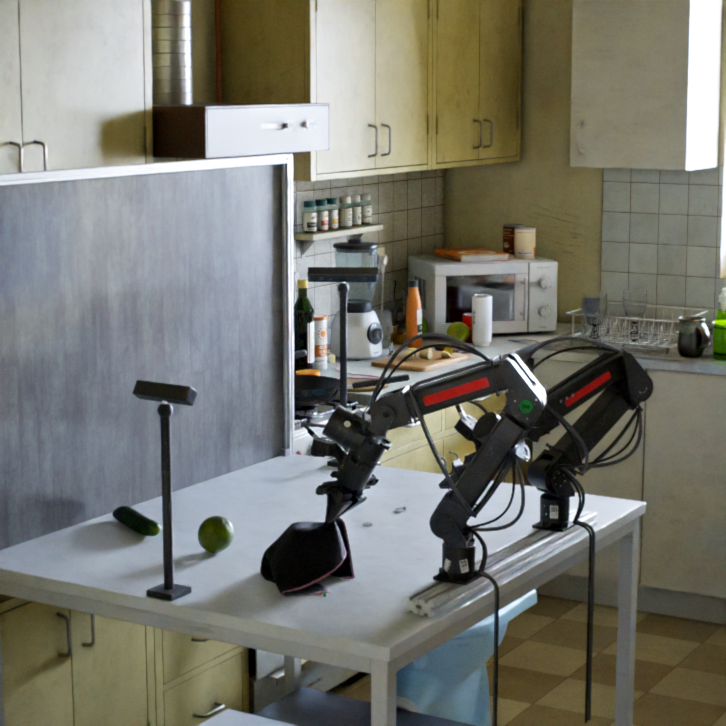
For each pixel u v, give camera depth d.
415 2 5.353
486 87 5.848
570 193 6.079
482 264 5.752
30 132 3.829
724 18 5.697
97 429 3.565
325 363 5.155
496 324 5.801
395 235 6.030
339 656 2.836
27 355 3.357
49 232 3.381
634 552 3.714
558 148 6.077
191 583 3.120
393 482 3.903
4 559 3.274
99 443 3.575
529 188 6.158
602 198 6.013
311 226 5.409
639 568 5.521
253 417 4.065
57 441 3.458
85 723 3.771
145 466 3.718
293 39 4.859
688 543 5.420
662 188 5.893
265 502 3.719
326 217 5.482
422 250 6.219
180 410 3.811
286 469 4.034
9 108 3.761
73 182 3.430
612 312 6.058
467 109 5.735
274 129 4.443
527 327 5.841
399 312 6.072
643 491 5.473
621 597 3.737
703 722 4.634
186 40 4.518
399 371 5.132
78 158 3.984
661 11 5.475
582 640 5.321
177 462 3.818
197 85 4.919
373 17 5.131
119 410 3.623
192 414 3.851
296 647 2.881
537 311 5.832
